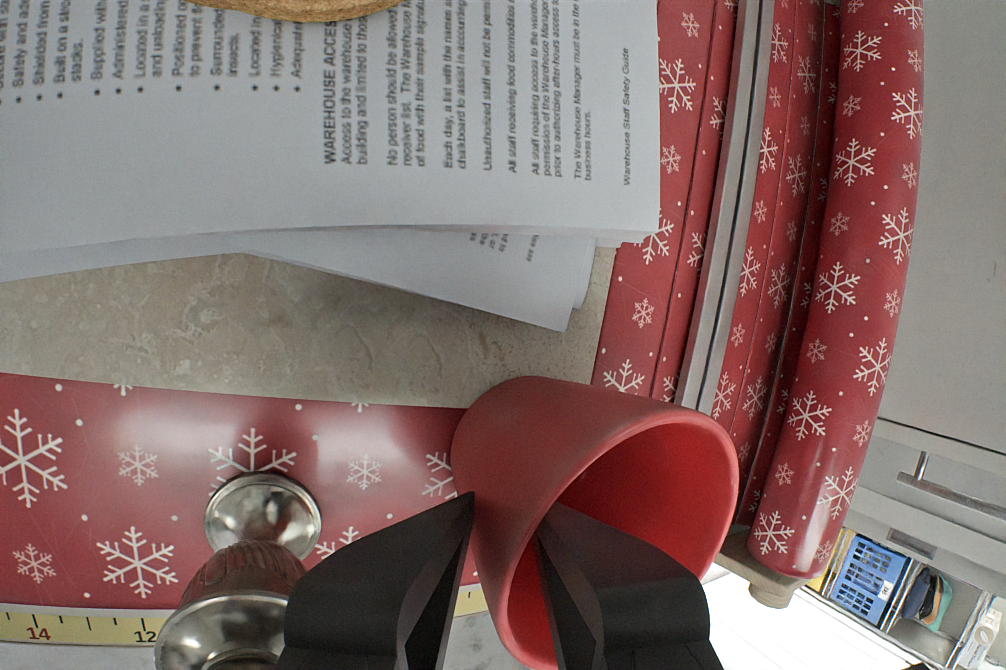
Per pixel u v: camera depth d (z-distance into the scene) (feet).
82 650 0.656
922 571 5.473
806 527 0.881
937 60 1.054
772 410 1.113
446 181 0.405
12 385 0.329
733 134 0.788
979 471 1.997
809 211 1.048
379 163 0.369
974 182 0.993
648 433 0.592
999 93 0.897
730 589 6.659
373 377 0.559
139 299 0.393
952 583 5.393
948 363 1.061
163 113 0.266
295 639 0.181
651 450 0.610
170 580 0.458
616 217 0.519
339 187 0.356
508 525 0.370
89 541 0.396
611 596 0.210
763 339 1.034
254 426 0.496
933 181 1.107
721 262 0.833
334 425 0.551
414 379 0.589
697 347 0.841
